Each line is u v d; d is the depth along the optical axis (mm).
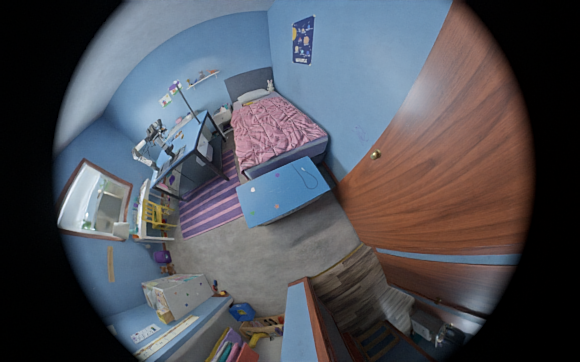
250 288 702
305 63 713
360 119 632
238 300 547
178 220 1010
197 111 1277
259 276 820
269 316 430
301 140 993
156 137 338
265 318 395
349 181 924
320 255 979
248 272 833
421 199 260
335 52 386
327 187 893
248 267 871
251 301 577
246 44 703
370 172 634
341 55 374
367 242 868
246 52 851
